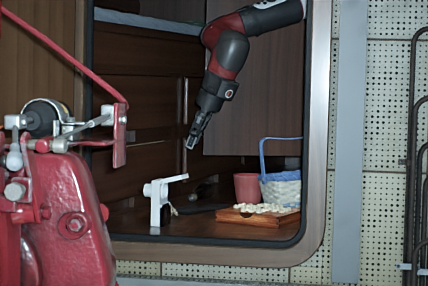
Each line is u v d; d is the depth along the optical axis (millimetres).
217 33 2461
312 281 2073
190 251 2094
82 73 2111
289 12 2582
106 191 2499
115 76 2524
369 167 2040
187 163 3079
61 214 962
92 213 969
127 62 2639
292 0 2587
